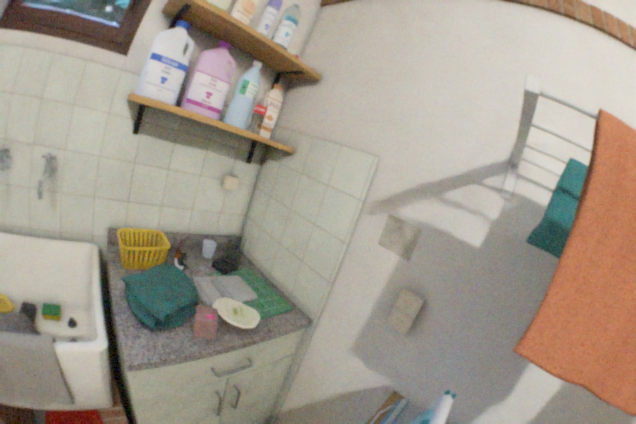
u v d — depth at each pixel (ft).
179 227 3.218
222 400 2.283
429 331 2.111
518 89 1.714
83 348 1.074
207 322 1.924
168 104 1.984
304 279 3.131
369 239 2.642
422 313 2.184
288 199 3.446
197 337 1.919
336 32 3.234
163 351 1.567
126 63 1.934
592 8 0.877
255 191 3.960
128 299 1.779
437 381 1.961
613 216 0.484
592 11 0.892
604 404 0.682
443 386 1.912
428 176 2.291
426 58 2.347
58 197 1.738
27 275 1.367
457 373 1.855
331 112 3.141
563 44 1.312
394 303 2.381
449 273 2.072
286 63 3.003
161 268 2.256
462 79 2.089
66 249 1.859
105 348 1.250
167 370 1.601
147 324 1.664
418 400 2.037
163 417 1.663
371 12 2.858
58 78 1.316
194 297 2.229
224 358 2.091
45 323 1.413
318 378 2.865
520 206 1.707
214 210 3.582
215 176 3.406
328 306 2.889
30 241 1.409
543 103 1.553
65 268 1.861
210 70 2.339
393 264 2.440
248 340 2.197
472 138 2.025
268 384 2.892
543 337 0.645
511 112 1.773
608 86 1.014
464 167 2.067
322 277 2.954
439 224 2.184
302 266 3.171
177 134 2.764
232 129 2.621
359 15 2.987
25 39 0.712
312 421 2.841
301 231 3.236
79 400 1.033
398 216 2.458
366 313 2.566
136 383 1.370
